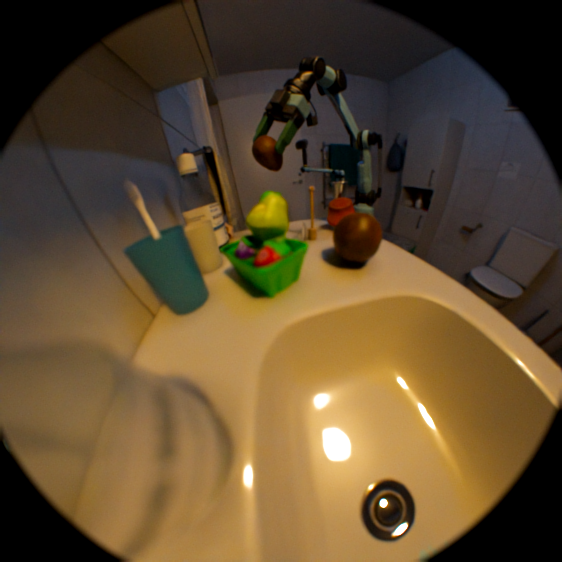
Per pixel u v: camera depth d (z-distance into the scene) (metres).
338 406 0.170
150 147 0.184
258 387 0.103
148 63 0.095
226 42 0.475
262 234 0.164
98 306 0.104
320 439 0.143
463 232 0.936
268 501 0.055
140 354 0.130
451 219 1.022
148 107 0.158
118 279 0.133
